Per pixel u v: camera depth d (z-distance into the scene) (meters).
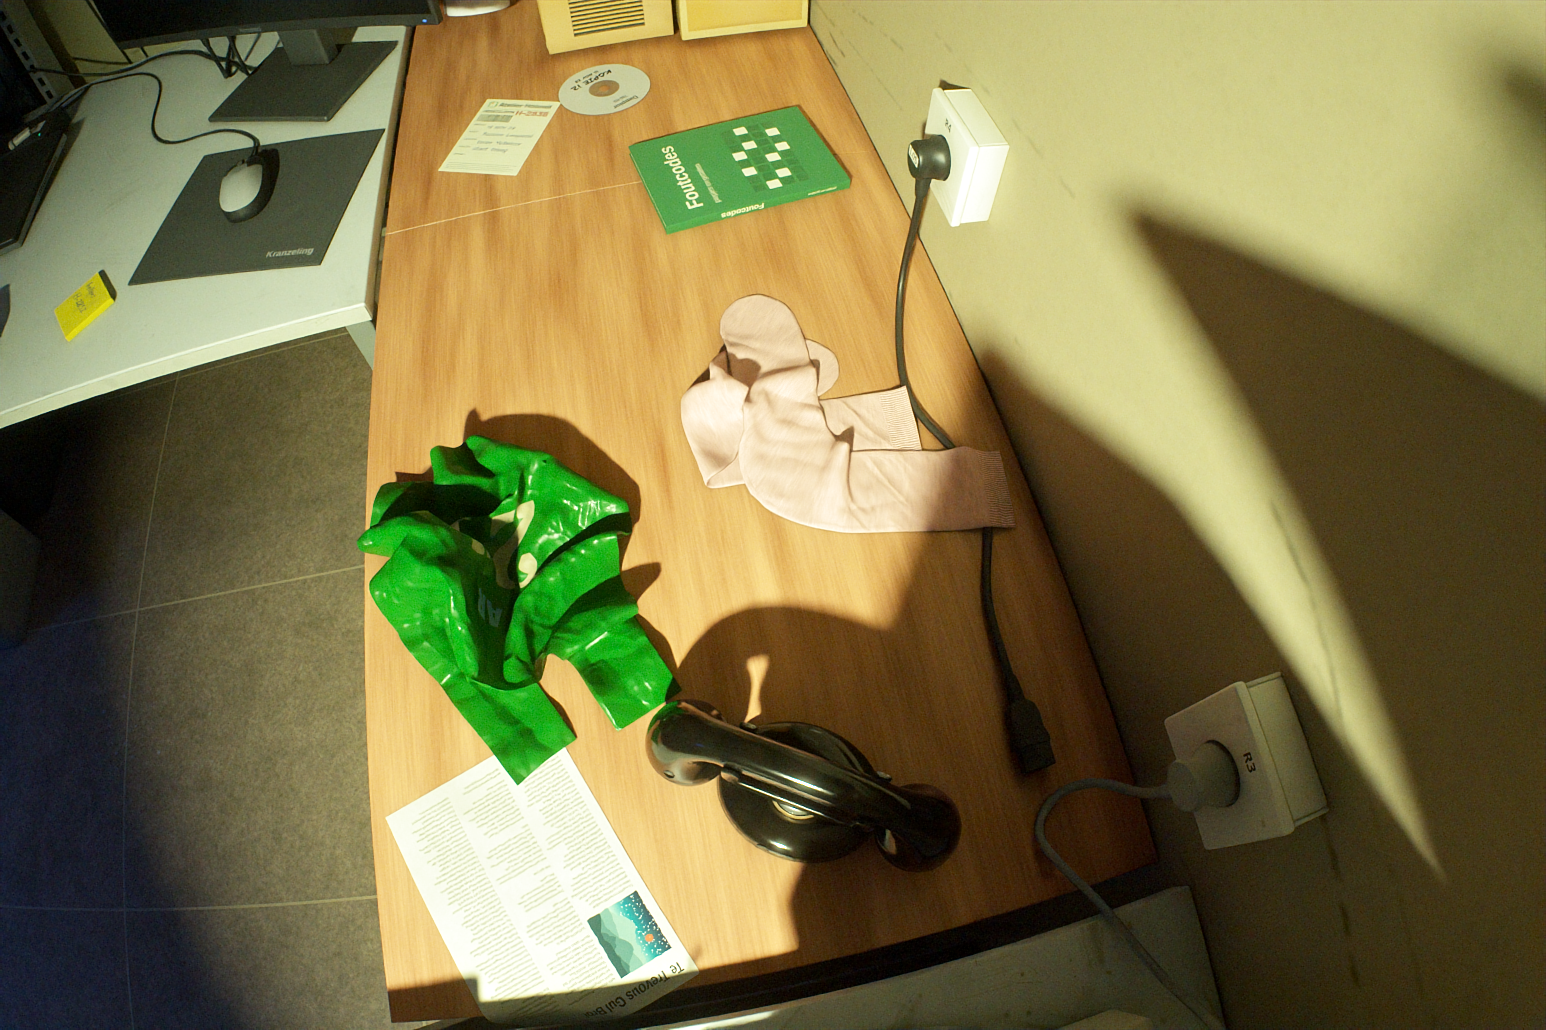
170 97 0.988
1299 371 0.321
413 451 0.682
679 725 0.491
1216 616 0.420
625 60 0.957
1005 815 0.530
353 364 1.627
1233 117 0.320
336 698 1.288
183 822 1.178
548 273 0.775
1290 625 0.355
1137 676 0.522
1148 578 0.491
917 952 1.088
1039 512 0.646
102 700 1.279
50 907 1.085
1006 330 0.641
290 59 0.954
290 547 1.426
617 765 0.555
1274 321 0.331
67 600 1.378
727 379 0.662
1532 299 0.186
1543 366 0.187
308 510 1.462
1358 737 0.309
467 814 0.538
